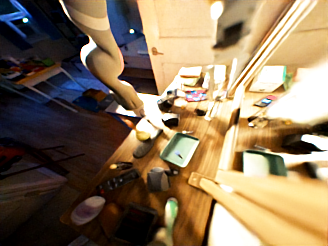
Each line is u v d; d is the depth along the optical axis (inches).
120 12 79.25
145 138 16.20
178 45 26.77
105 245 9.91
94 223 10.92
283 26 9.88
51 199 40.94
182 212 10.88
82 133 59.28
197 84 23.97
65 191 42.23
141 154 14.22
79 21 11.54
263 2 17.27
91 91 69.15
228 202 5.69
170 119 16.08
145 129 17.59
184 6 19.96
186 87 23.63
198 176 12.21
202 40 24.39
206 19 20.88
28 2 83.87
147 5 21.13
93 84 89.98
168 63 32.76
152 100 32.74
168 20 22.57
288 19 9.40
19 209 32.46
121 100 27.56
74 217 9.59
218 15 5.74
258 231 3.55
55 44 108.47
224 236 8.17
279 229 3.03
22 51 92.70
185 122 17.79
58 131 61.64
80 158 50.27
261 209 4.15
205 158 13.96
